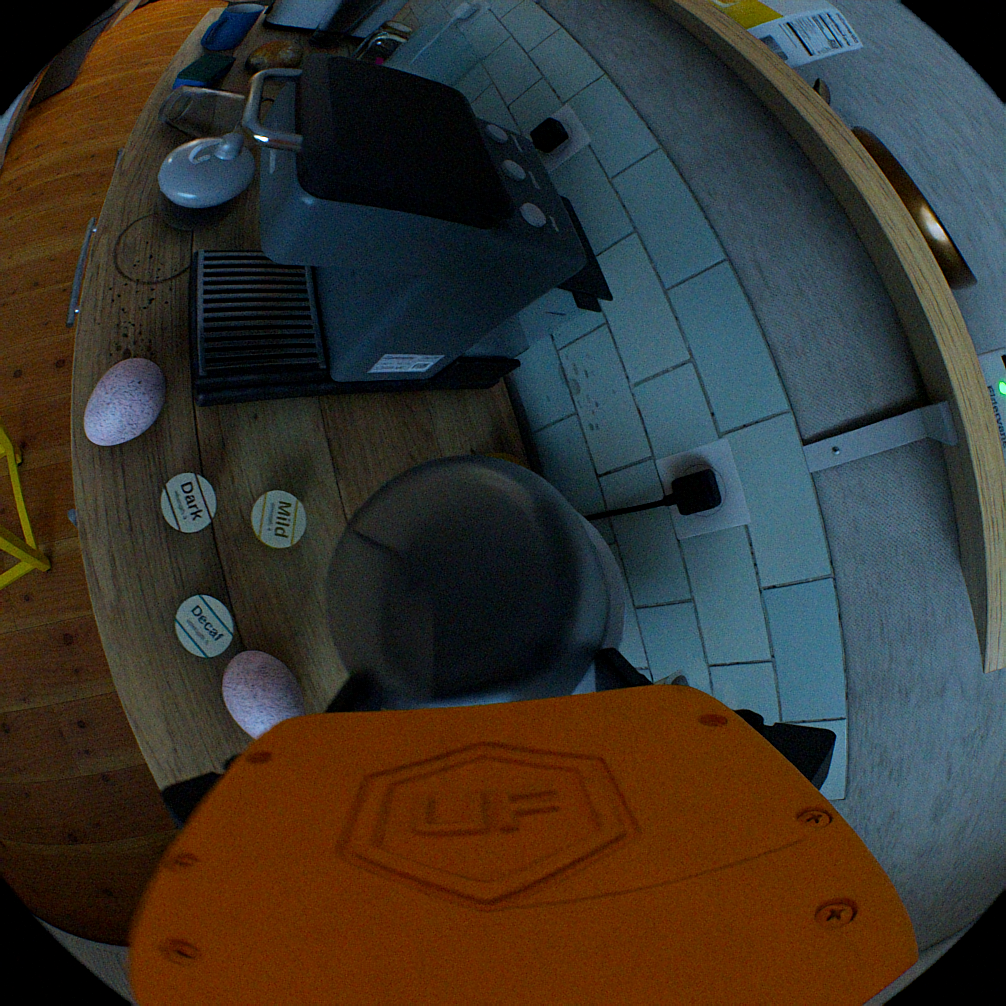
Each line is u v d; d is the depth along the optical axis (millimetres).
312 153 159
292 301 372
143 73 876
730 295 379
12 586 638
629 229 436
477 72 526
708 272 389
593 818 53
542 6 413
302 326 375
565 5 389
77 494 258
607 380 495
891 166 145
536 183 298
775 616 397
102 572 262
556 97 450
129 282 305
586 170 453
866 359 307
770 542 394
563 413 545
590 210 463
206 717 289
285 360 354
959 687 254
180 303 341
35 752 537
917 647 295
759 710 414
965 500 184
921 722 284
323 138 162
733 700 436
